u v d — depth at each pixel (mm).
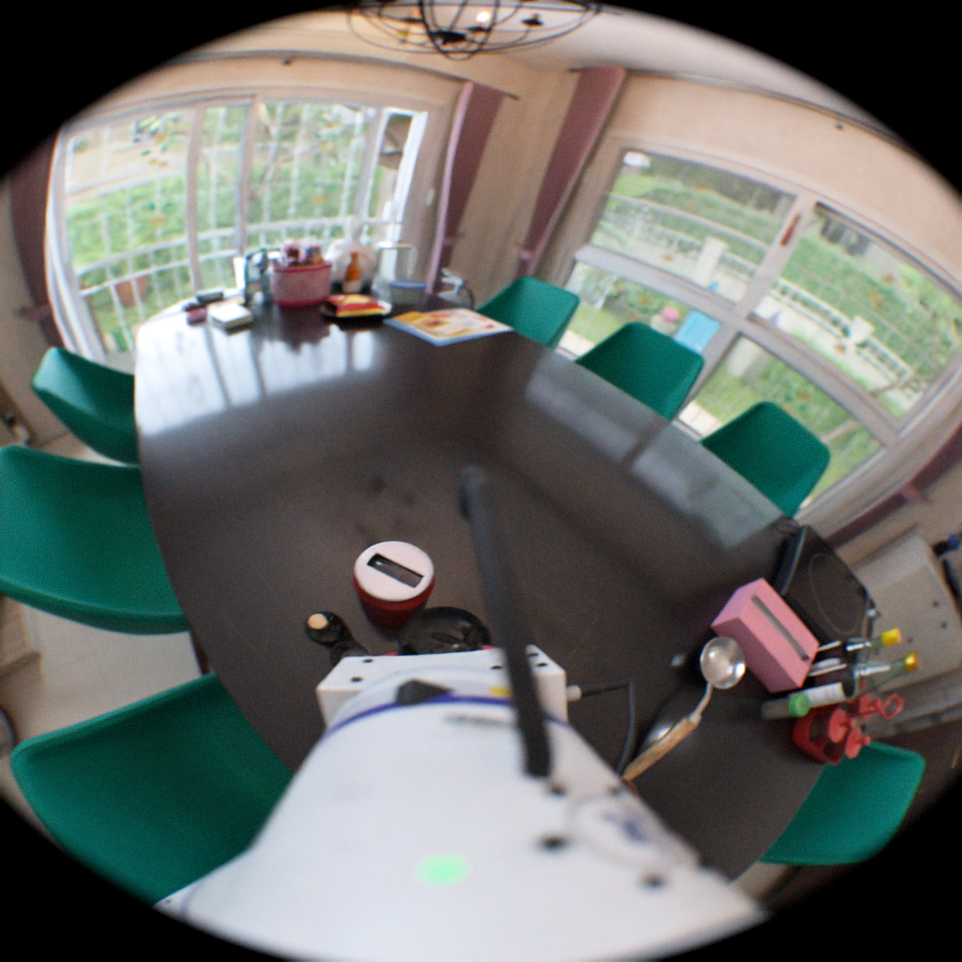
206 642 303
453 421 648
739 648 383
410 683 94
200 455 481
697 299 1404
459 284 1551
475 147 1118
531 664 61
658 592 470
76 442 1185
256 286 847
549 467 610
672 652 402
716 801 227
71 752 115
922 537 807
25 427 925
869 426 1015
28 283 436
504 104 932
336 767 55
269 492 464
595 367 1346
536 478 585
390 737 68
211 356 681
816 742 267
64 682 511
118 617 354
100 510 550
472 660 194
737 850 142
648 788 255
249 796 304
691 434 1895
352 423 595
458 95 792
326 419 591
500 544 82
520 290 1412
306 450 532
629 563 498
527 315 1453
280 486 476
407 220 1624
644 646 405
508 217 1796
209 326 795
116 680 624
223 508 429
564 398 787
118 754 184
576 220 1547
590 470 627
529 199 1636
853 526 1130
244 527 418
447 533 479
